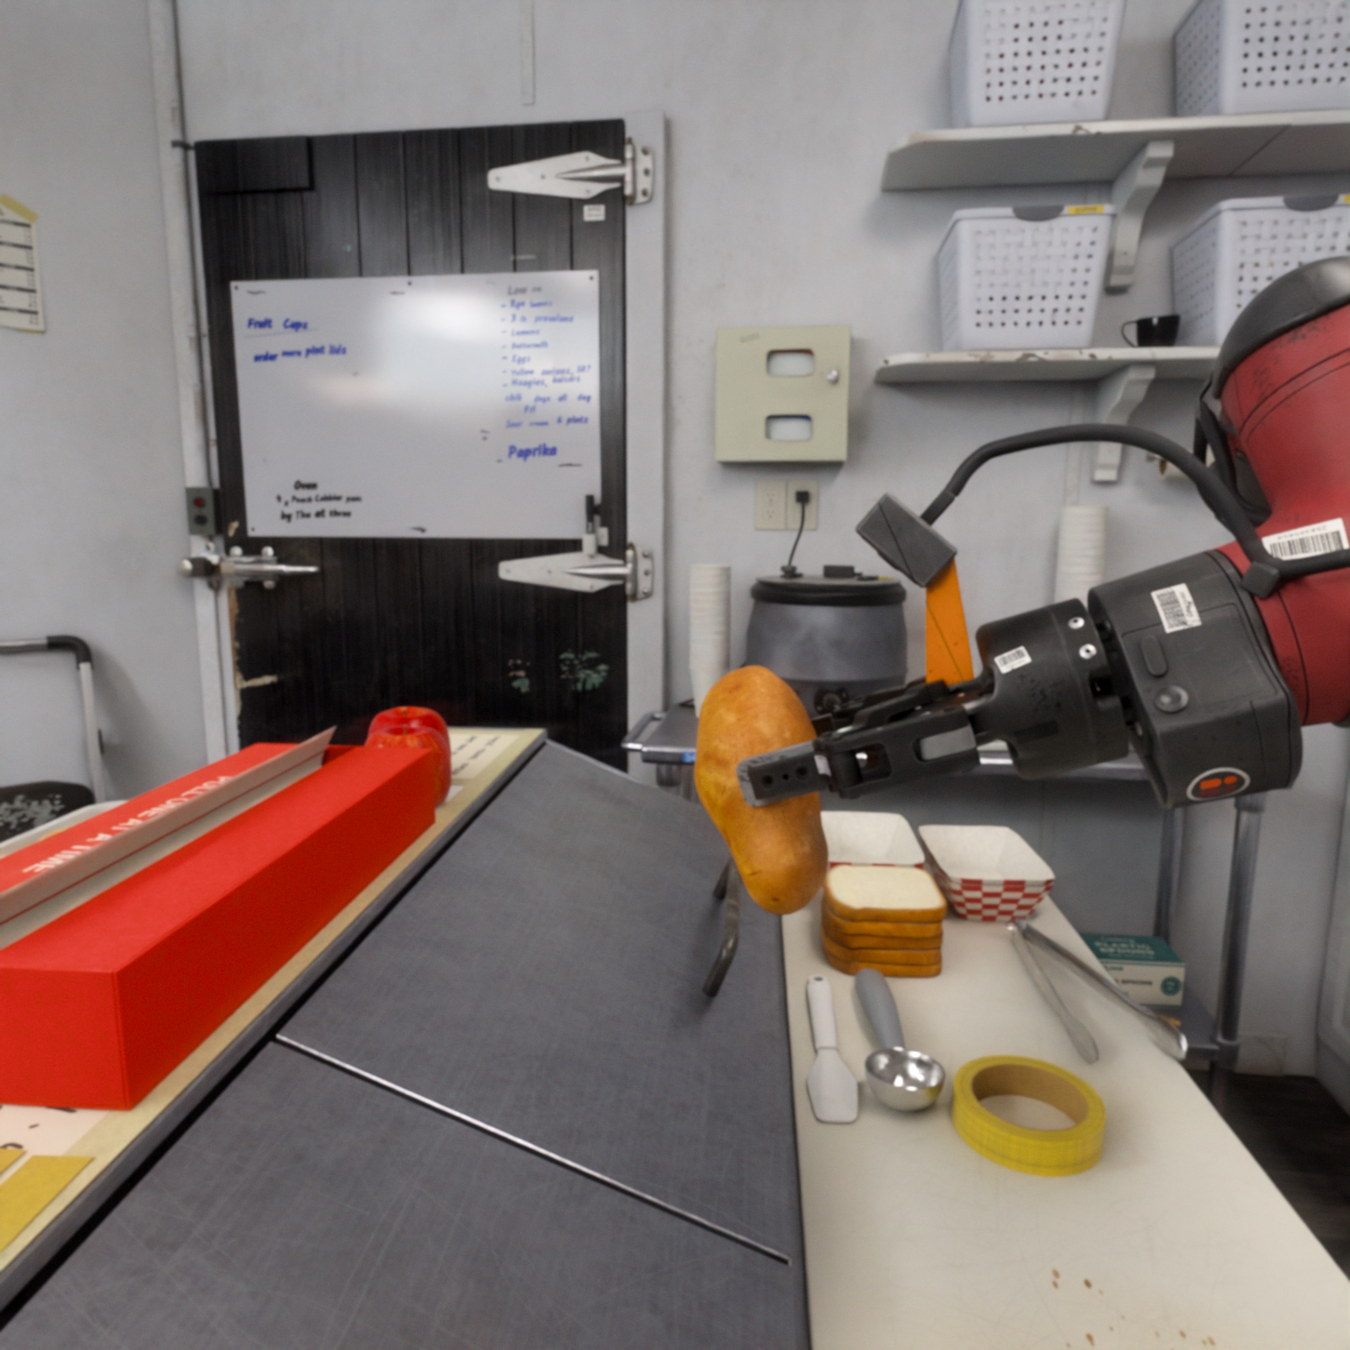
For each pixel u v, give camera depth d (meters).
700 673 2.010
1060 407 2.032
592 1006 0.610
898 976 0.838
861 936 0.838
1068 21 1.674
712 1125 0.544
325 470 2.233
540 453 2.155
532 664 2.246
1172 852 2.054
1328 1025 2.097
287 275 2.175
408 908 0.632
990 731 0.399
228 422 2.253
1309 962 2.149
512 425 2.154
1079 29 1.674
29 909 0.439
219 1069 0.426
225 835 0.538
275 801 0.603
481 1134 0.464
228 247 2.184
